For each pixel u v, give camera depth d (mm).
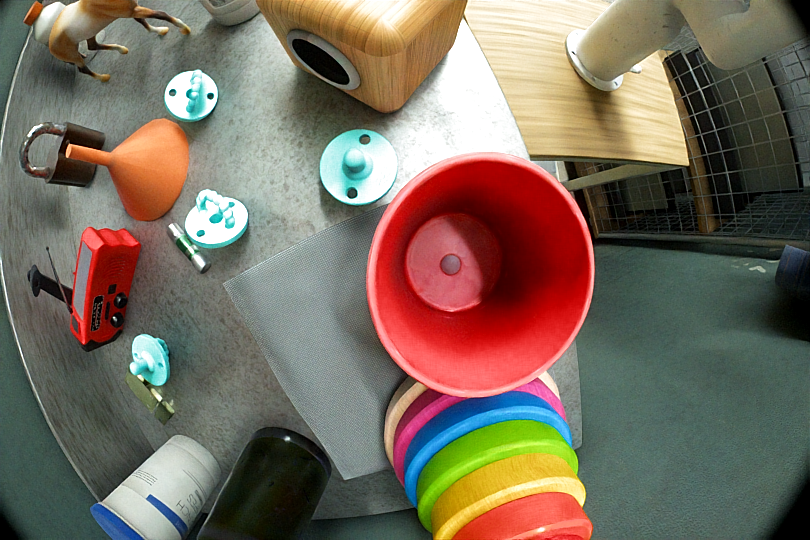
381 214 211
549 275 148
